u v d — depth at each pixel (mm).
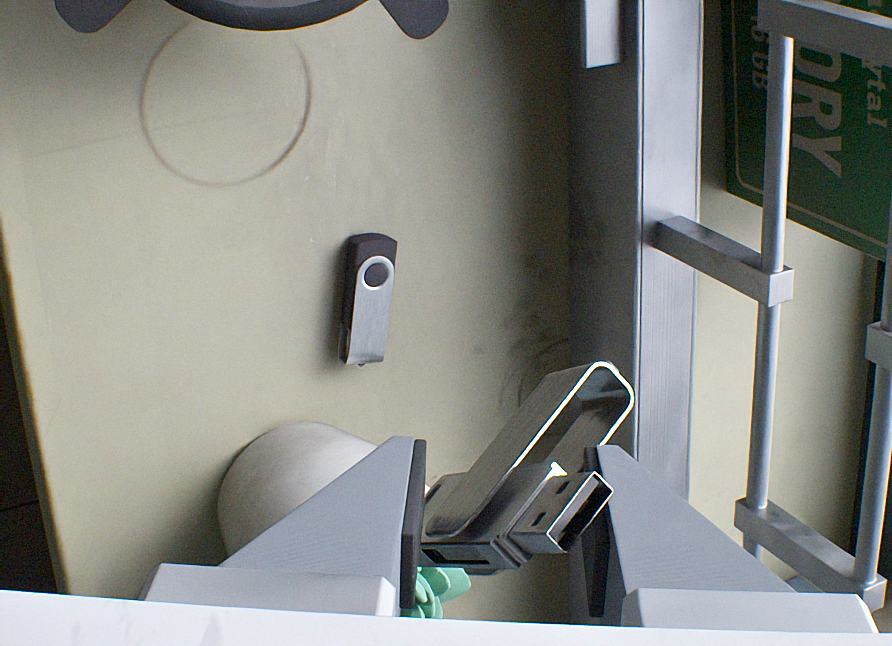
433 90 544
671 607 159
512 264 592
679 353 584
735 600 161
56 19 465
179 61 491
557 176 587
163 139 499
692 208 559
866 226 554
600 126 554
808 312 688
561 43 564
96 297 508
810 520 746
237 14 443
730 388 680
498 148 568
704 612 158
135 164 497
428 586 508
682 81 534
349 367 571
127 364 524
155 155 500
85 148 486
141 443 538
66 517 534
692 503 696
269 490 519
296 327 553
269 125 517
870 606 493
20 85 467
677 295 572
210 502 562
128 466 539
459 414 606
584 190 577
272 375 555
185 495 556
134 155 496
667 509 196
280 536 182
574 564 661
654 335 573
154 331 524
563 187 590
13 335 503
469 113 556
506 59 555
